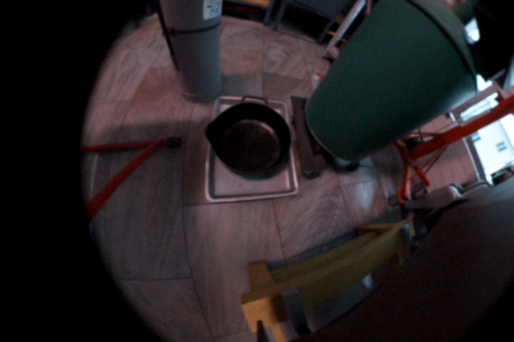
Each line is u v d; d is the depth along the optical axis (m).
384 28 0.197
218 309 0.282
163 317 0.175
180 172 0.389
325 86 0.396
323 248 0.542
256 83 0.686
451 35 0.125
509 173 0.330
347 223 0.641
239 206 0.459
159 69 0.425
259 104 0.531
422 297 0.079
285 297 0.187
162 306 0.192
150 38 0.414
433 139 0.728
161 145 0.346
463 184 0.845
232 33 0.753
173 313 0.201
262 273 0.310
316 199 0.613
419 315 0.061
